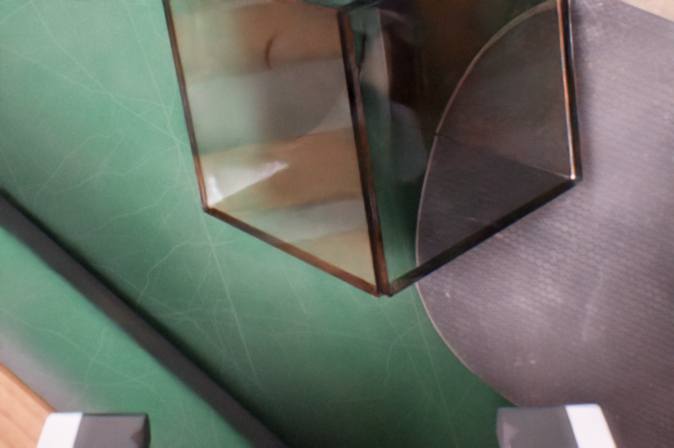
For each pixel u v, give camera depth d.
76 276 0.442
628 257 0.386
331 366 0.450
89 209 0.456
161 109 0.431
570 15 0.359
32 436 0.441
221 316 0.456
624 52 0.359
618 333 0.398
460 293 0.412
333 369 0.450
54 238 0.466
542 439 0.174
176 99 0.428
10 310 0.429
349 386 0.450
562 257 0.393
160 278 0.458
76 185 0.454
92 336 0.425
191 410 0.426
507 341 0.413
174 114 0.430
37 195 0.461
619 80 0.363
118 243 0.458
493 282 0.406
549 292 0.400
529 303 0.404
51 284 0.424
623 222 0.381
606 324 0.398
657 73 0.358
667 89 0.359
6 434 0.445
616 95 0.365
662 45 0.354
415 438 0.450
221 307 0.455
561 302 0.400
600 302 0.396
